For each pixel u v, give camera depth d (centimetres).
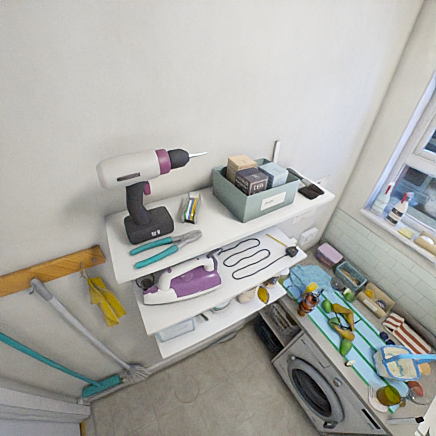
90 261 60.3
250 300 102.3
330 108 74.2
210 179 67.3
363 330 103.3
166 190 61.7
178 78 44.1
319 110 72.0
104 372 117.8
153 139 50.4
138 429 125.3
